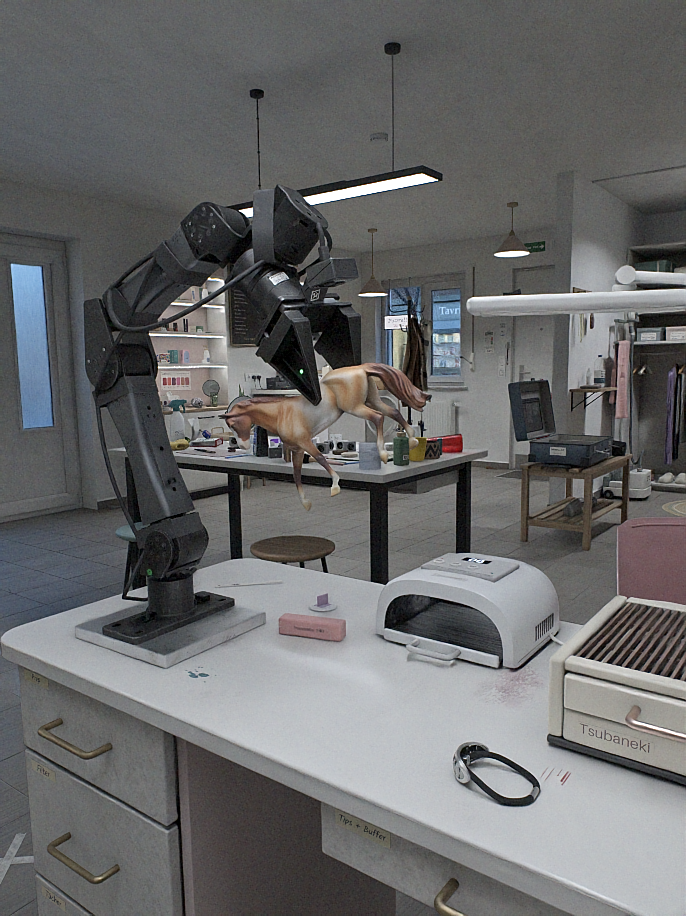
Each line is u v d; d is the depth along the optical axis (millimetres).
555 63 3215
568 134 4213
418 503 5860
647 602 833
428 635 957
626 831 568
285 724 747
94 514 5615
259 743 709
